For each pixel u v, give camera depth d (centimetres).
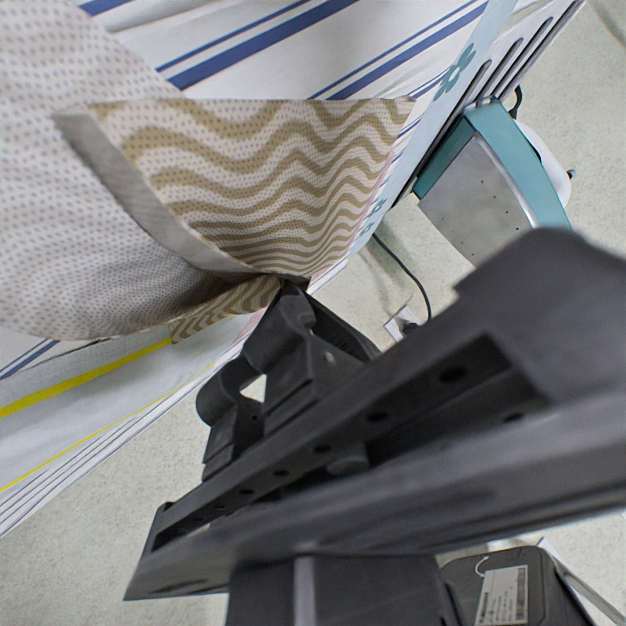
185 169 8.0
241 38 8.4
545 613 6.9
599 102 64.2
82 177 7.0
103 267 8.7
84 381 14.2
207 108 7.4
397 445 5.8
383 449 6.1
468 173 27.2
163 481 42.0
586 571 47.2
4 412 11.7
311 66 9.0
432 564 6.2
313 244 15.8
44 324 7.9
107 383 16.5
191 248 7.2
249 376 8.8
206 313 12.9
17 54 5.7
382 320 50.0
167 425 43.3
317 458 5.3
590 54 66.3
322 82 9.3
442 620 5.5
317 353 6.1
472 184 27.6
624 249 58.6
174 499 41.8
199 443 43.4
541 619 6.7
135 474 41.7
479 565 10.1
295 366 6.1
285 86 8.8
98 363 13.8
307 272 19.7
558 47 65.5
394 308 50.6
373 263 51.5
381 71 10.6
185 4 8.2
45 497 32.2
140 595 7.1
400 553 5.6
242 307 14.3
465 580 9.6
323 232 15.9
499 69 23.2
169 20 8.1
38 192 6.7
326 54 9.1
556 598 7.4
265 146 9.1
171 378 26.4
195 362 27.8
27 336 9.0
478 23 13.5
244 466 6.0
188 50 8.1
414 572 5.7
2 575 38.0
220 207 9.9
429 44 11.3
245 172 9.2
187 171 8.1
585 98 63.9
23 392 11.5
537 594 7.5
